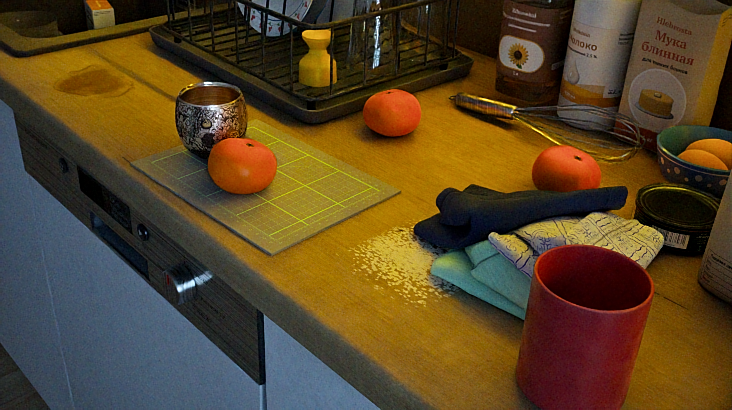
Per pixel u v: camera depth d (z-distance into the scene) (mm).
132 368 1110
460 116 1016
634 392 591
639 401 583
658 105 915
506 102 1060
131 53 1174
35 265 1323
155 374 1046
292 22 941
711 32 850
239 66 1061
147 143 920
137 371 1098
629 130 951
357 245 750
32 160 1146
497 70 1051
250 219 779
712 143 846
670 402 583
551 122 1009
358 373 625
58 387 1470
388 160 903
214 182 813
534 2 1061
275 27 1151
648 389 595
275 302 691
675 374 610
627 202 838
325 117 977
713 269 687
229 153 796
